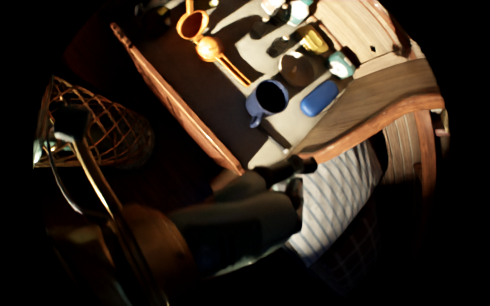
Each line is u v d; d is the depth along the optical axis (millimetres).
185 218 96
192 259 77
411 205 598
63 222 683
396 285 625
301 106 505
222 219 99
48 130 51
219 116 472
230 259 96
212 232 94
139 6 328
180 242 78
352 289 758
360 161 574
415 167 520
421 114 319
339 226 564
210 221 97
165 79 406
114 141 965
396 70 338
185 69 447
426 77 183
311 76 504
